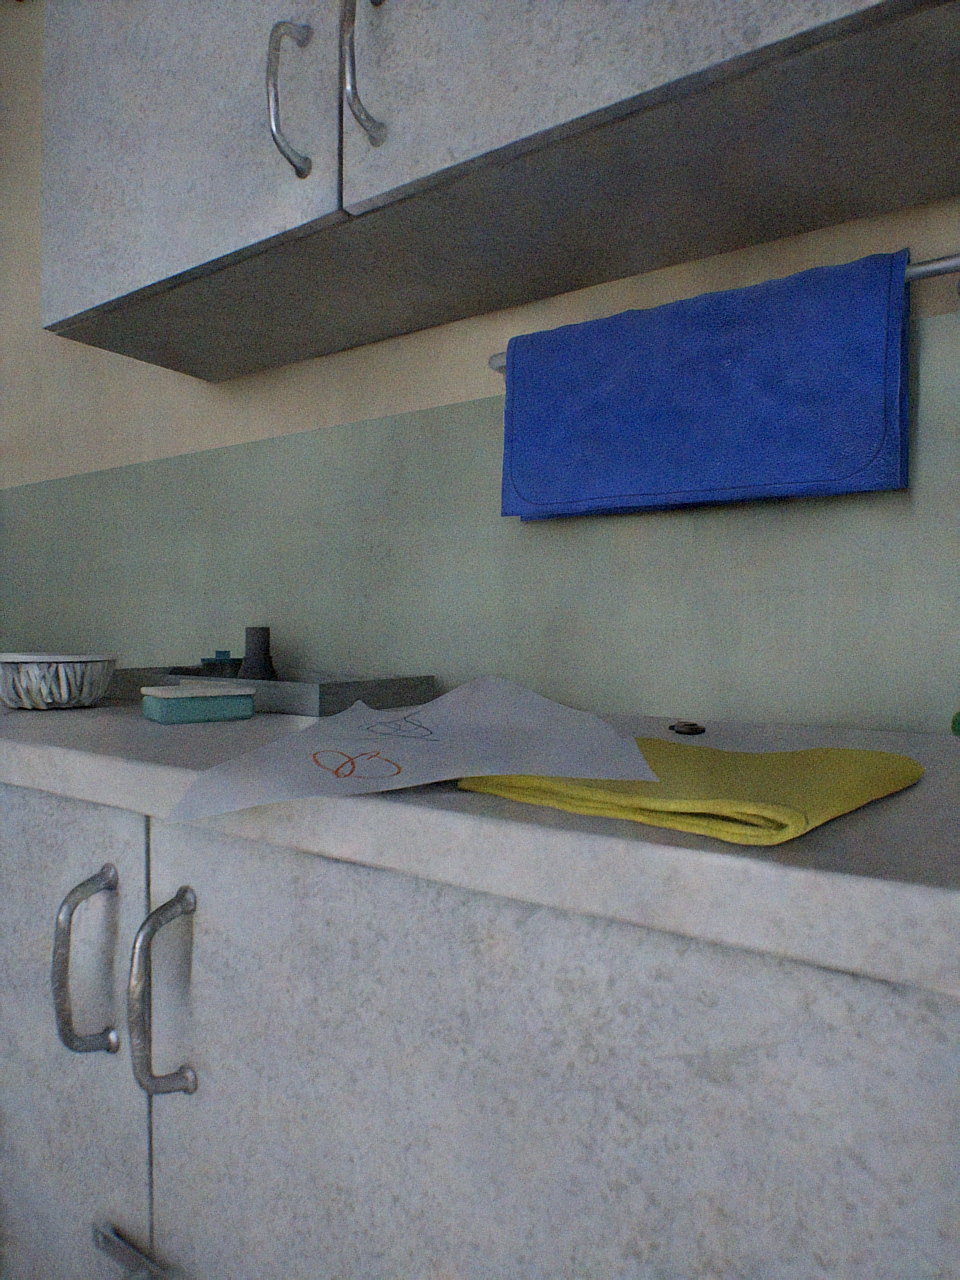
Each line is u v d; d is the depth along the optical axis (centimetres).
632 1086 38.1
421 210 74.8
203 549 131.3
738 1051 35.2
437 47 68.7
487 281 90.3
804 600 79.5
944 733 72.9
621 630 90.5
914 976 29.6
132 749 61.9
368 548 111.4
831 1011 33.1
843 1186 32.9
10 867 70.8
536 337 88.0
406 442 107.4
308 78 77.3
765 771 46.6
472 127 66.7
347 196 74.6
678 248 82.1
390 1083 46.5
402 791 46.6
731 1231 35.5
